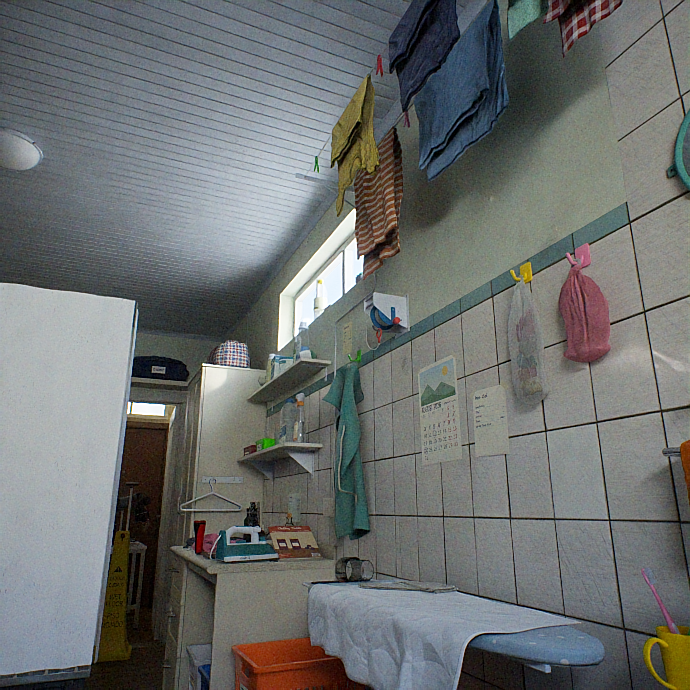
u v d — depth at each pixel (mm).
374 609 1246
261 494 3556
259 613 2196
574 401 1267
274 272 3913
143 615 5842
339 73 2143
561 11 1201
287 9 1868
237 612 2164
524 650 932
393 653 1152
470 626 1027
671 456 967
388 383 2132
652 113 1164
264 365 3935
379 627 1209
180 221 3245
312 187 2903
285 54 2053
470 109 1488
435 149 1634
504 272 1557
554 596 1254
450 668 991
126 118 2389
